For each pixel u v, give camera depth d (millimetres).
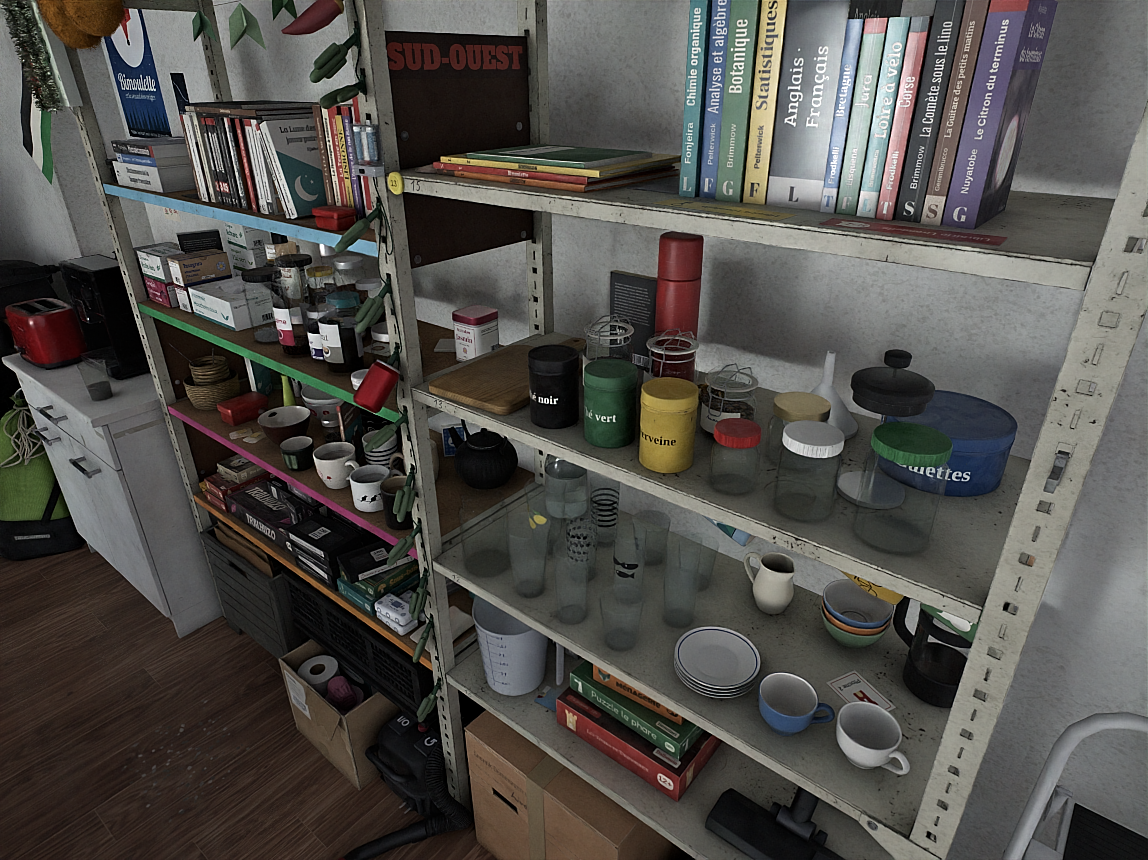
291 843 1820
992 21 652
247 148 1427
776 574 1279
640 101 1458
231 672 2339
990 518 916
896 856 961
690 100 862
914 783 1012
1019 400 1209
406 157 1183
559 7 1500
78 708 2209
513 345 1452
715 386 1065
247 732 2126
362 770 1938
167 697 2247
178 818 1883
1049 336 1148
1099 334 612
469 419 1227
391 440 1749
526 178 1004
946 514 925
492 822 1721
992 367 1217
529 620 1329
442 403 1260
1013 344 1185
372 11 1045
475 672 1626
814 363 1420
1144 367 1083
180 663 2375
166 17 2496
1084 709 1324
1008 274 641
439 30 1730
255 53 2239
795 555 1613
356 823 1868
